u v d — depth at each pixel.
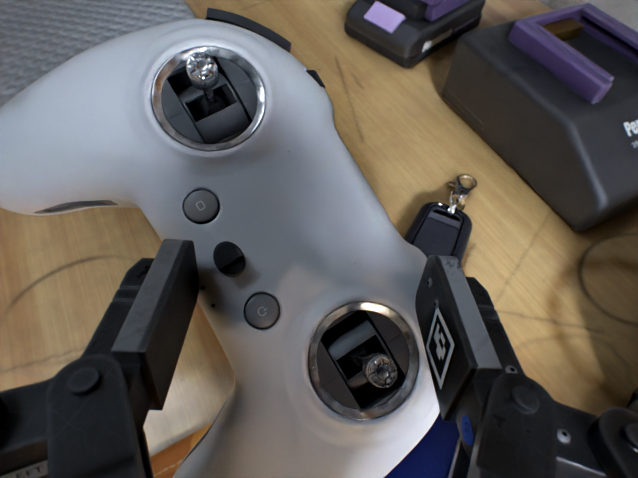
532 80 0.256
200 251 0.119
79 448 0.065
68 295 0.222
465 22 0.377
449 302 0.098
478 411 0.083
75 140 0.119
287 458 0.116
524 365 0.211
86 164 0.119
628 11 0.373
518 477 0.067
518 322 0.224
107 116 0.121
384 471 0.123
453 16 0.357
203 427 0.186
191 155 0.119
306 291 0.121
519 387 0.079
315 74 0.136
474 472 0.067
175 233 0.120
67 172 0.120
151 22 0.367
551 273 0.243
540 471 0.068
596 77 0.238
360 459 0.119
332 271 0.123
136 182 0.121
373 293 0.122
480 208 0.270
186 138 0.121
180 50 0.123
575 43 0.283
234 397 0.121
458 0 0.351
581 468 0.075
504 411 0.076
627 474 0.069
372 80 0.345
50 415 0.068
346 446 0.118
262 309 0.117
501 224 0.263
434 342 0.105
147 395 0.088
